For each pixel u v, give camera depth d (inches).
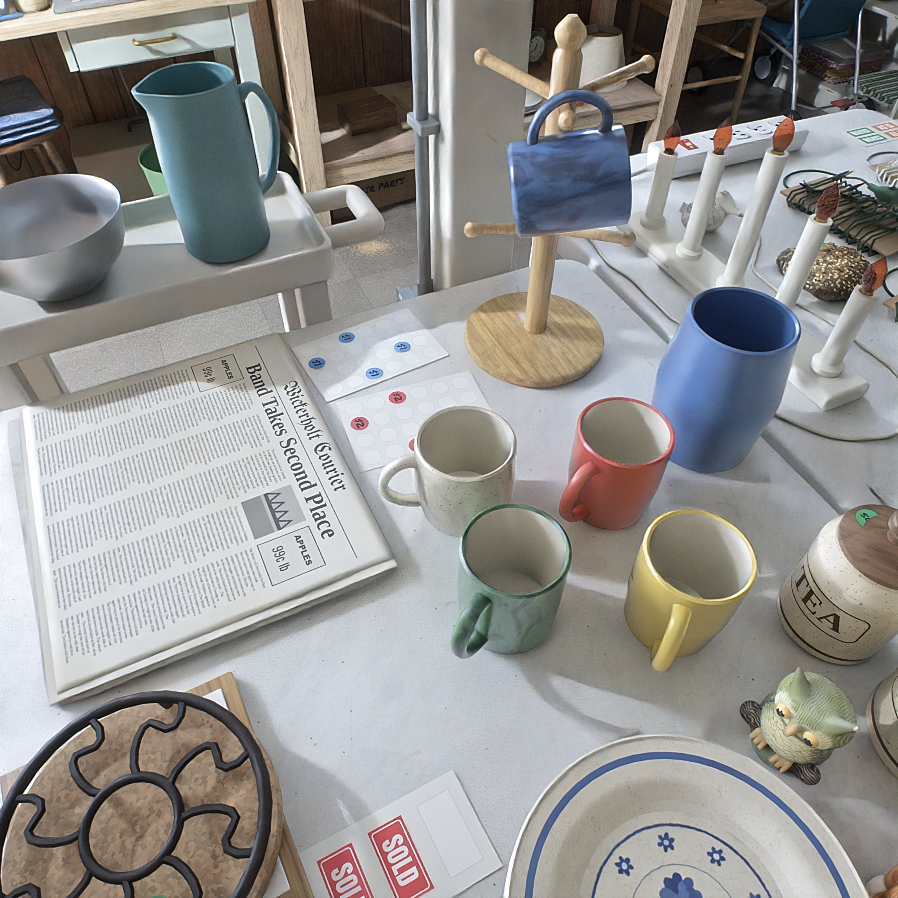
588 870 16.95
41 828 17.32
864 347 31.08
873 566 18.41
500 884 17.42
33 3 62.71
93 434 27.18
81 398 28.53
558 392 29.35
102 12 63.11
